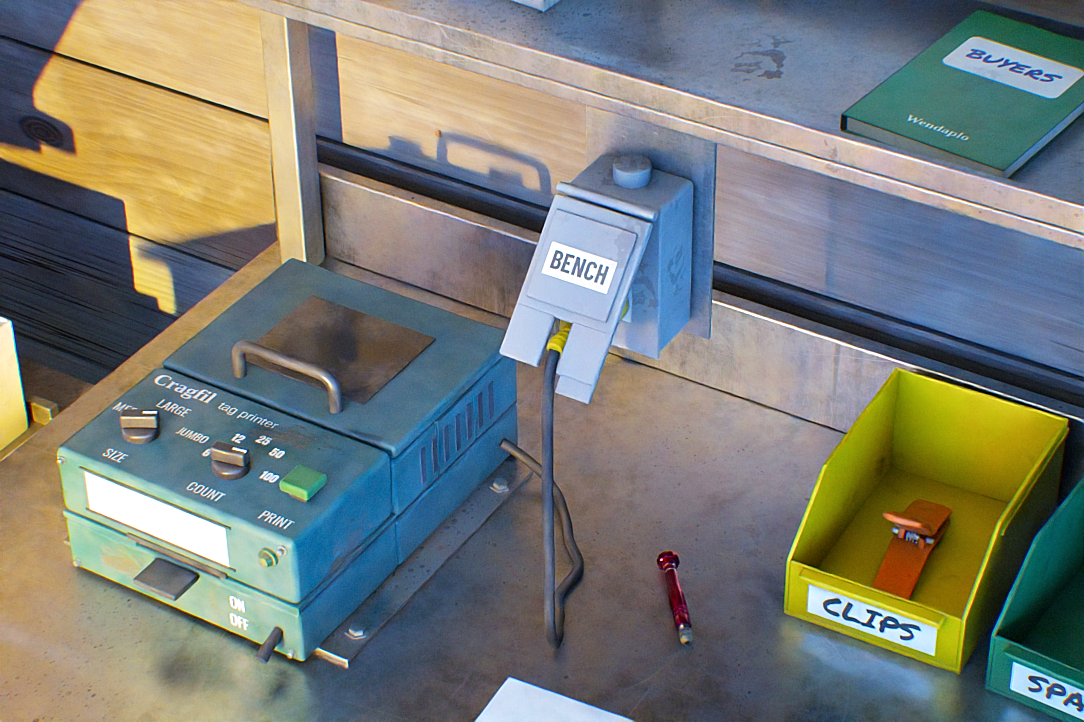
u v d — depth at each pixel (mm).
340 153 2257
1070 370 1947
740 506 1970
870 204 1968
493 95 2122
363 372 1920
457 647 1841
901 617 1808
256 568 1792
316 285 2020
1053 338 1940
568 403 2083
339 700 1797
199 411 1884
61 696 1804
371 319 1978
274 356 1884
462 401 1916
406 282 2230
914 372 1971
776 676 1811
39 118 2457
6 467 2023
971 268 1948
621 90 1649
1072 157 1588
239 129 2312
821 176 1980
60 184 2492
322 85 2225
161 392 1905
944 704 1785
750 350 2052
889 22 1737
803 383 2039
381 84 2185
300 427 1866
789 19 1743
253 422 1872
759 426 2054
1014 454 1932
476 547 1933
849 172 1583
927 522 1901
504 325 2176
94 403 2092
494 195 2185
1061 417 1893
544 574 1745
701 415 2067
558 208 1666
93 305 2563
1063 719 1767
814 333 2007
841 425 2040
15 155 2506
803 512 1962
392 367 1925
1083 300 1907
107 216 2478
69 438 1862
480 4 1767
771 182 2010
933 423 1957
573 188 1663
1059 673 1734
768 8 1756
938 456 1971
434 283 2210
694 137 1662
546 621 1767
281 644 1823
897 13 1748
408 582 1895
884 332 2027
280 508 1789
